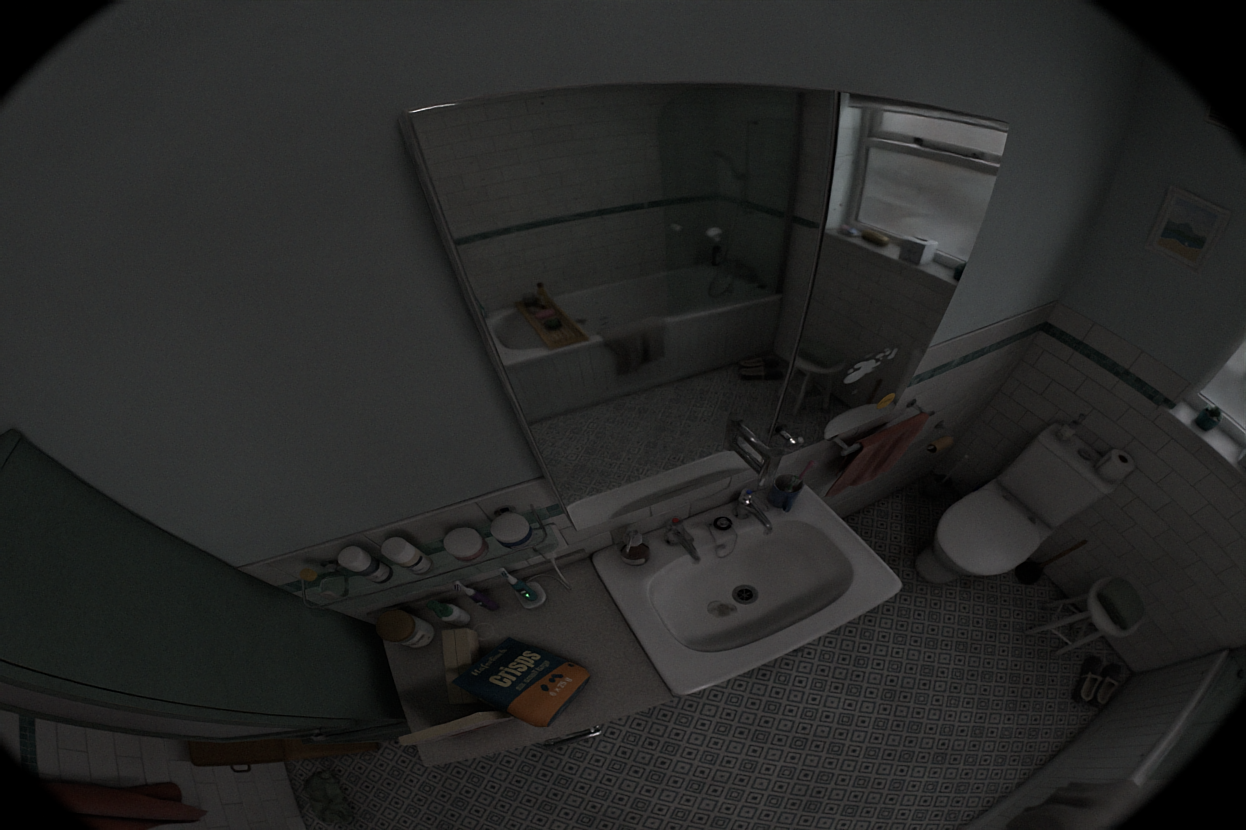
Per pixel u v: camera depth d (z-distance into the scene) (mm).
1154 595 906
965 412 1470
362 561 611
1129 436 984
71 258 223
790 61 322
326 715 580
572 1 229
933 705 1158
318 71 216
